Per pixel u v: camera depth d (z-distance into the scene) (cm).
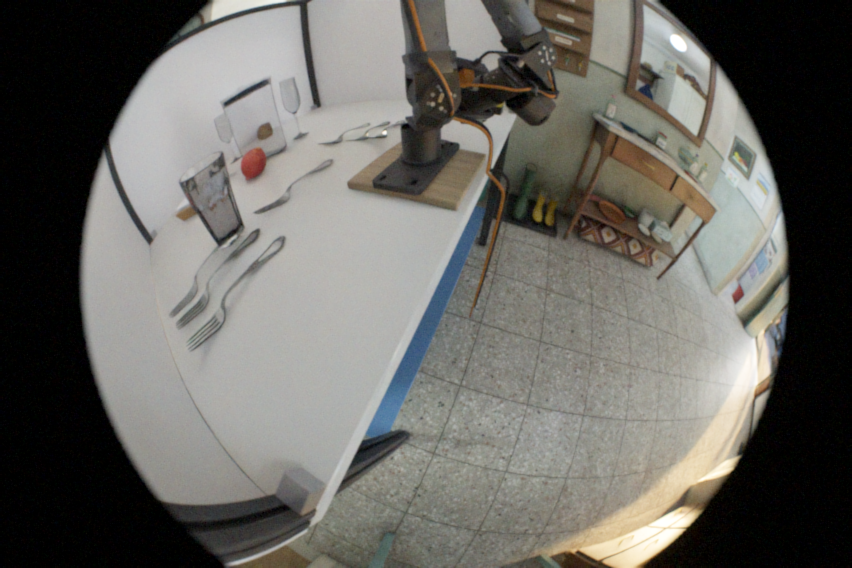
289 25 37.3
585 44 47.8
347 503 51.1
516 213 135.9
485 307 104.0
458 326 98.4
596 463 55.5
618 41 35.2
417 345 69.9
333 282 21.4
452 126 49.6
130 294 8.9
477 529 45.2
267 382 15.0
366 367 16.7
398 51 58.6
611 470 50.8
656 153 57.9
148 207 26.2
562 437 66.6
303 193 31.8
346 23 46.5
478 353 91.1
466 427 73.1
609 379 78.5
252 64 39.3
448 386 83.1
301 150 45.4
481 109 29.8
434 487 58.4
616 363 82.6
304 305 19.8
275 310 19.4
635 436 57.6
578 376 81.7
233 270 22.5
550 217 135.4
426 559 35.0
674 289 106.7
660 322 92.5
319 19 42.5
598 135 84.7
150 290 17.7
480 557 34.6
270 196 32.6
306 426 13.3
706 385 55.6
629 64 43.7
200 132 37.5
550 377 83.0
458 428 73.0
